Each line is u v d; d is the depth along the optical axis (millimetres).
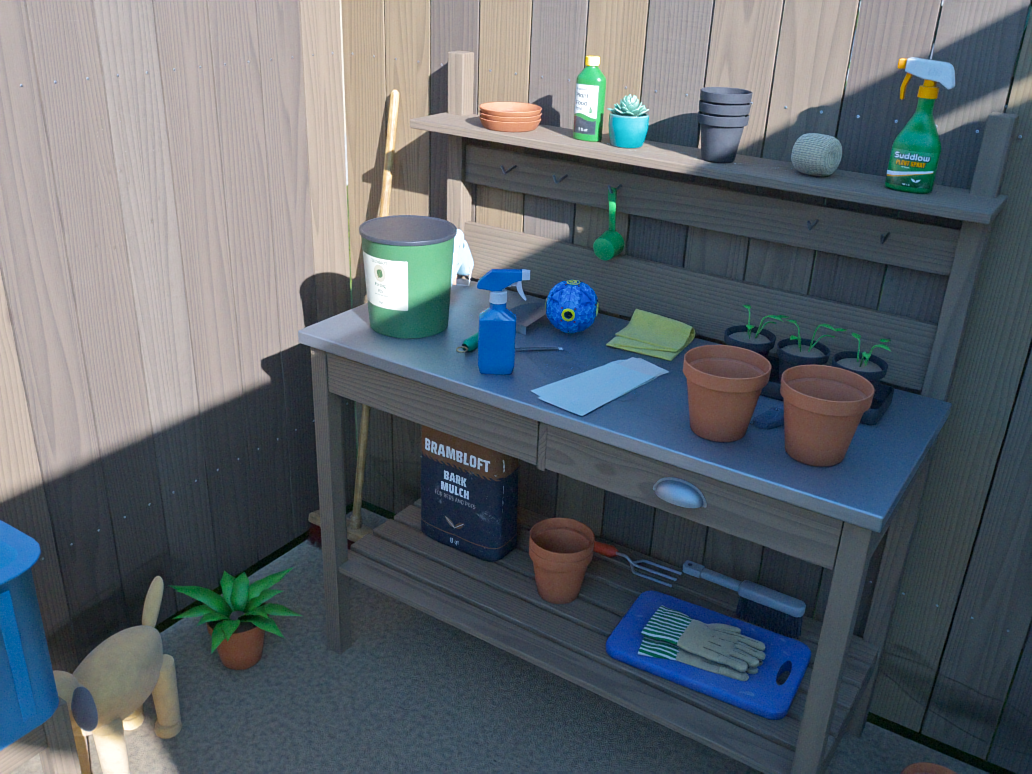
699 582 2359
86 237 2042
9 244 1905
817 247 1953
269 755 2167
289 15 2340
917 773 2044
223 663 2414
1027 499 1942
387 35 2420
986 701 2140
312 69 2448
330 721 2266
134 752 2160
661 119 2096
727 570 2403
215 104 2236
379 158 2570
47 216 1956
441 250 2027
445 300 2102
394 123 2467
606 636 2185
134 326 2203
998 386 1899
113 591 2357
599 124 2052
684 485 1705
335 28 2476
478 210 2449
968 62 1738
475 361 1991
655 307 2205
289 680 2384
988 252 1827
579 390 1872
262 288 2504
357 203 2668
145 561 2417
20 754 1565
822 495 1556
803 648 2109
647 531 2500
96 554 2284
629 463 1763
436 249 2015
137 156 2093
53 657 2259
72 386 2109
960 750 2284
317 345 2089
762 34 1919
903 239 1856
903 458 1679
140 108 2068
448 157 2364
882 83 1829
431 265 2025
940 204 1673
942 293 1898
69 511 2189
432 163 2479
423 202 2538
